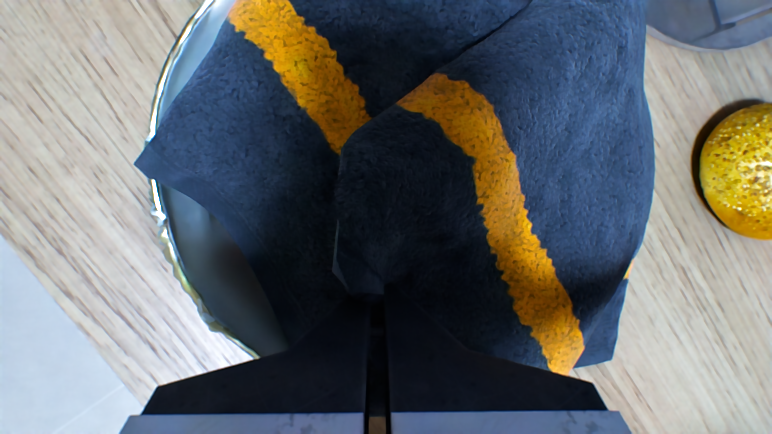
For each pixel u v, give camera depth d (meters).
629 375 0.248
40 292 0.897
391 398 0.076
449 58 0.134
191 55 0.139
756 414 0.262
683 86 0.243
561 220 0.141
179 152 0.127
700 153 0.247
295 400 0.075
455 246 0.130
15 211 0.198
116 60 0.200
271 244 0.144
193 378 0.080
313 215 0.135
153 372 0.211
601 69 0.132
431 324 0.103
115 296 0.206
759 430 0.263
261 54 0.122
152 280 0.208
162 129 0.124
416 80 0.132
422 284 0.137
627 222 0.149
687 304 0.251
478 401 0.075
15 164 0.197
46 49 0.196
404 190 0.109
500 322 0.138
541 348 0.140
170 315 0.210
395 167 0.109
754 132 0.220
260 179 0.135
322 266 0.141
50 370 0.909
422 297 0.138
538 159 0.133
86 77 0.199
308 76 0.125
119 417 0.934
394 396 0.076
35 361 0.903
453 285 0.137
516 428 0.068
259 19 0.122
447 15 0.133
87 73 0.199
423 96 0.118
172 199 0.143
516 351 0.139
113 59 0.200
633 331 0.247
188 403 0.074
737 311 0.256
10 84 0.195
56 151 0.199
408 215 0.112
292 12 0.123
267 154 0.131
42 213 0.199
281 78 0.124
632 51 0.139
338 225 0.105
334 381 0.079
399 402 0.075
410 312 0.109
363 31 0.128
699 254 0.250
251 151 0.131
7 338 0.893
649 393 0.251
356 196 0.105
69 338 0.910
